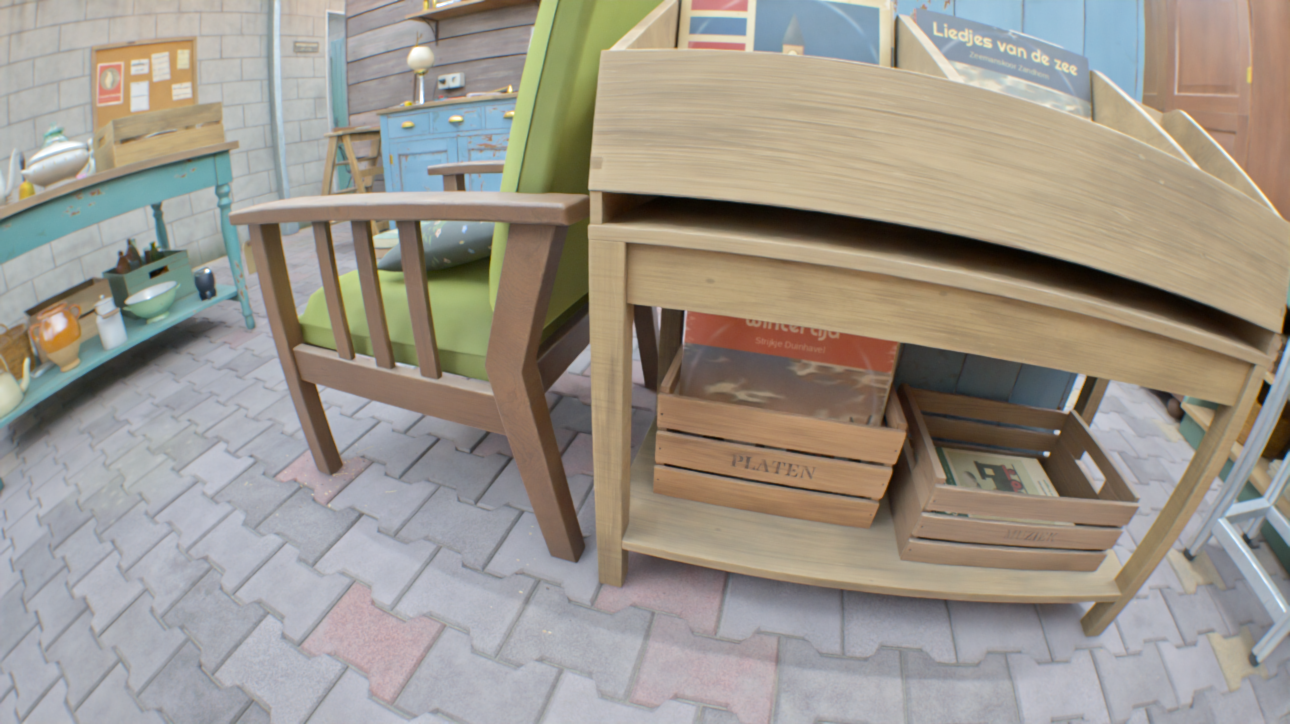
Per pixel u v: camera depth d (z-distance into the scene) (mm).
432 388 697
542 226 523
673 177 440
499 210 509
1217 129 763
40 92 1031
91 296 1103
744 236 455
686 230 468
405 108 2168
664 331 904
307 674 508
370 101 2705
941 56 409
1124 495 496
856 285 441
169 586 559
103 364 1275
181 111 1072
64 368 868
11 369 745
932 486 567
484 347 692
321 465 902
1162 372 353
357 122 2801
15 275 1197
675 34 625
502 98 2027
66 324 844
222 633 520
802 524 703
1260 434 430
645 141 438
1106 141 305
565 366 875
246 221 642
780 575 623
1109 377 383
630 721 521
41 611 360
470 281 825
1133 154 297
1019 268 448
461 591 697
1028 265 472
